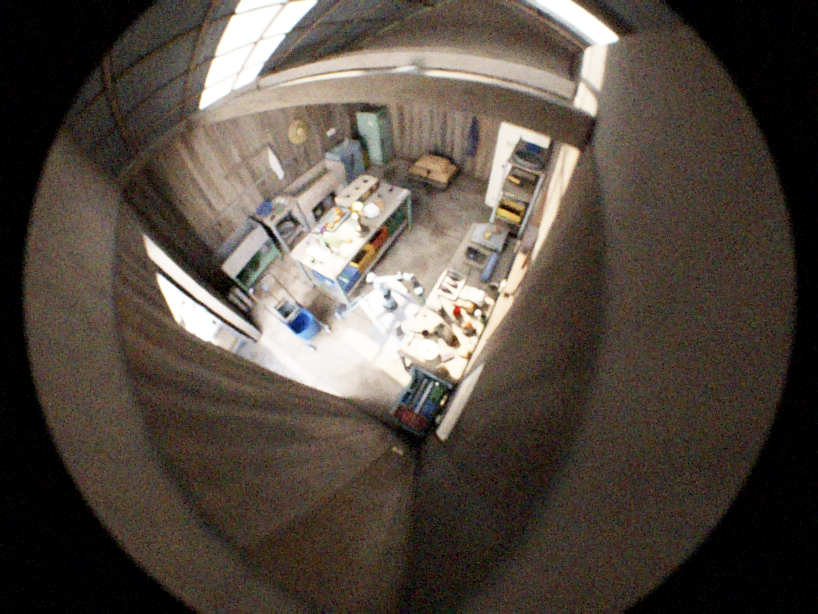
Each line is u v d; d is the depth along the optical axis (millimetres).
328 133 3669
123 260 449
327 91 781
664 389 85
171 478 129
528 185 2361
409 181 4505
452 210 4035
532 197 2249
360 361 2806
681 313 92
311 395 1479
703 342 62
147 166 1293
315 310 3178
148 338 352
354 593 117
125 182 1093
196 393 377
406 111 3919
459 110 653
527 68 1005
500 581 82
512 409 361
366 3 1299
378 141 4310
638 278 168
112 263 362
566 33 730
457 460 493
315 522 259
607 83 326
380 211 2968
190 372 441
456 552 166
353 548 230
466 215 3961
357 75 670
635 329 149
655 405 87
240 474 256
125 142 720
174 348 450
